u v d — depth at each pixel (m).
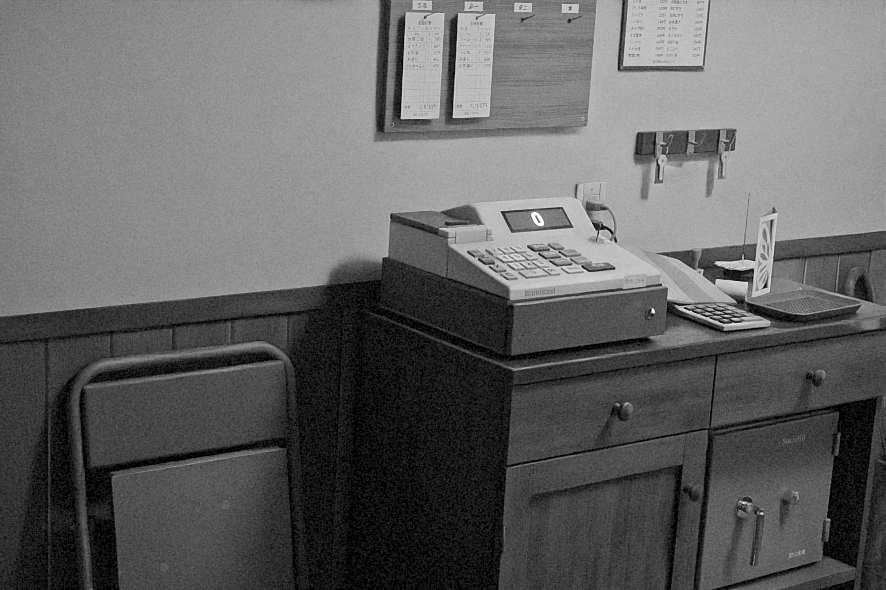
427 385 2.677
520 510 2.564
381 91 2.773
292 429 2.757
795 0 3.325
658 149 3.160
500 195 2.977
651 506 2.753
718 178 3.263
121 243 2.546
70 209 2.483
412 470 2.734
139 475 2.559
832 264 3.575
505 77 2.904
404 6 2.744
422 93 2.790
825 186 3.505
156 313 2.601
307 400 2.821
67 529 2.599
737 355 2.787
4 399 2.486
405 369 2.724
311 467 2.857
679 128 3.209
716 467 2.909
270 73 2.638
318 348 2.811
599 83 3.060
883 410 3.654
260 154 2.659
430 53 2.783
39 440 2.536
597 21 3.024
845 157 3.523
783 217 3.447
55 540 2.590
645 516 2.750
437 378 2.652
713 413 2.783
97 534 2.633
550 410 2.555
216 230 2.641
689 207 3.273
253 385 2.703
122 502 2.543
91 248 2.517
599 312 2.609
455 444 2.627
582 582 2.694
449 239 2.628
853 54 3.466
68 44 2.424
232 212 2.652
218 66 2.579
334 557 2.931
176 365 2.652
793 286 3.196
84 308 2.530
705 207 3.300
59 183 2.463
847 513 3.161
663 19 3.112
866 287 3.630
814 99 3.424
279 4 2.620
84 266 2.517
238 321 2.703
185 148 2.576
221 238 2.650
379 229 2.833
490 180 2.955
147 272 2.584
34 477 2.545
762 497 3.003
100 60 2.459
